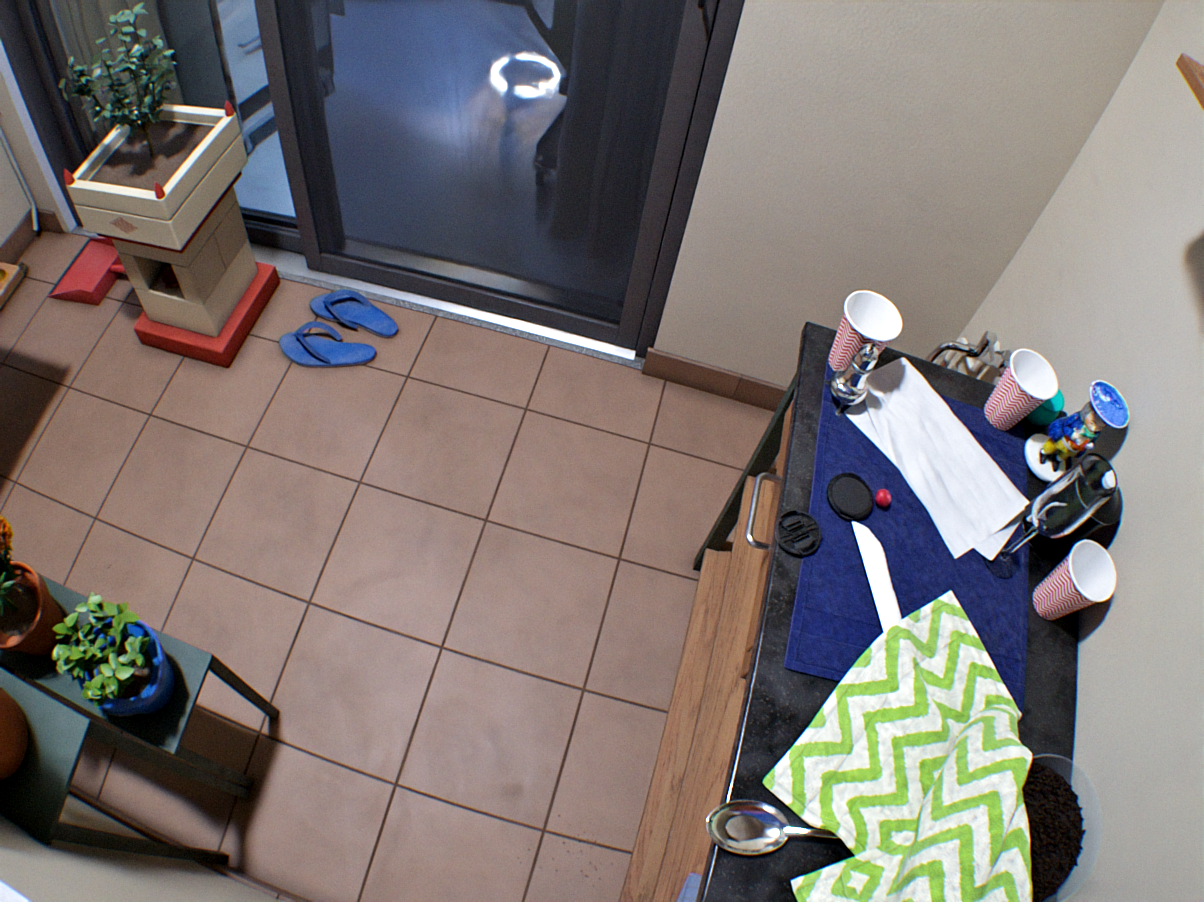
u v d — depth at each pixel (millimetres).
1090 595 818
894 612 825
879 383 1002
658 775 1386
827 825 709
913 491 928
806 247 1496
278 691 1502
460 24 1310
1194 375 721
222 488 1708
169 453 1736
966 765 687
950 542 896
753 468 1330
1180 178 781
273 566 1633
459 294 1978
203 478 1715
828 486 910
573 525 1752
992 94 1077
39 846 684
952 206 1297
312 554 1657
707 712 1146
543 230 1731
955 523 908
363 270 1988
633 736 1535
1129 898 569
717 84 1278
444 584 1656
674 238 1624
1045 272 1188
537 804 1450
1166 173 817
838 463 937
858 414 975
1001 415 964
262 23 1362
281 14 1354
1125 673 731
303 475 1746
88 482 1674
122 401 1791
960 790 666
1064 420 911
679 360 1885
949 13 986
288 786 1410
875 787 746
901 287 1504
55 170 1868
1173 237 794
